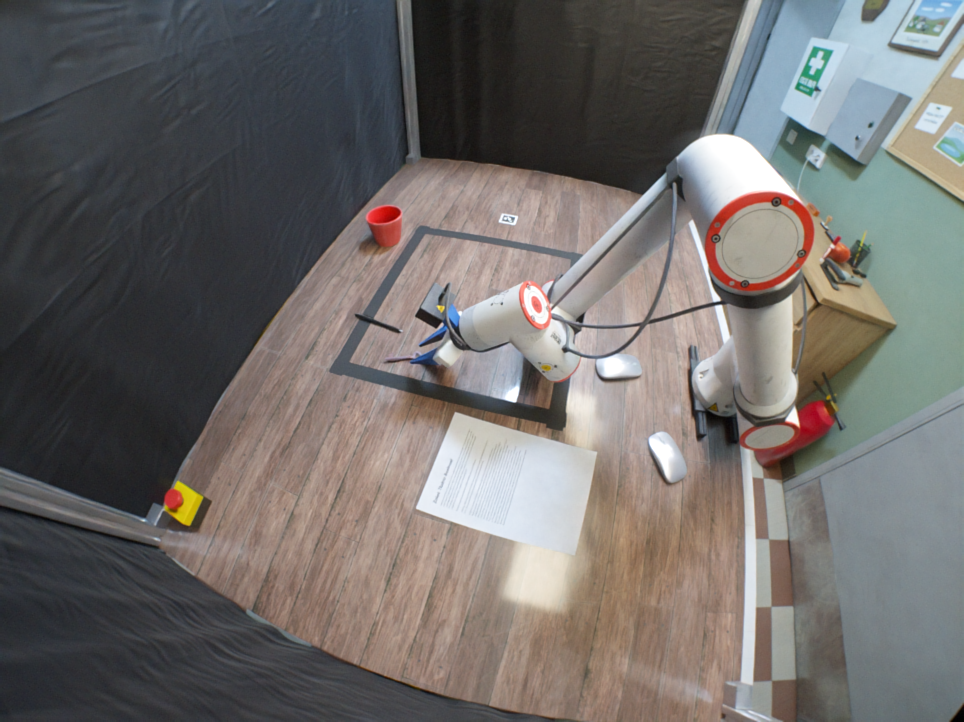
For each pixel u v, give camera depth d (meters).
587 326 0.516
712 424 0.687
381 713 0.284
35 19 0.175
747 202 0.234
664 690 0.373
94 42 0.243
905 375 0.717
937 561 0.465
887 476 0.706
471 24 0.945
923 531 0.531
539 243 1.056
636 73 0.939
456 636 0.455
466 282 0.943
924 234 0.663
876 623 0.560
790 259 0.253
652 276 0.983
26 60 0.185
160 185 0.439
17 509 0.240
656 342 0.829
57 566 0.217
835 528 0.857
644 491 0.606
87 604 0.197
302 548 0.531
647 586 0.493
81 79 0.251
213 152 0.522
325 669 0.363
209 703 0.176
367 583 0.504
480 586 0.510
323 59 0.715
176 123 0.419
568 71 1.008
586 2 0.796
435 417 0.707
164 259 0.493
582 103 1.092
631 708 0.362
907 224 0.729
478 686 0.401
